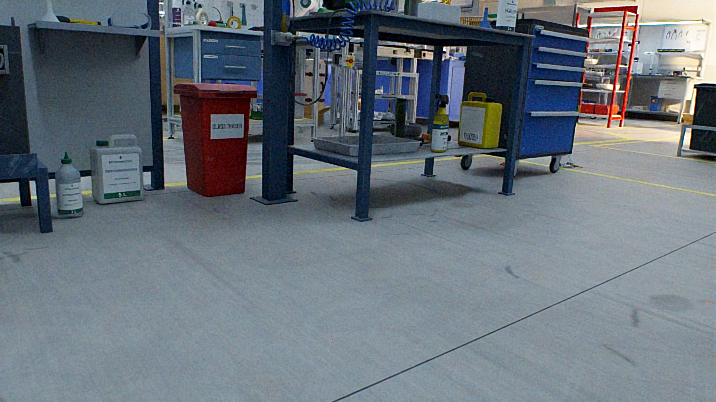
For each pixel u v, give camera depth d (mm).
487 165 3779
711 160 4730
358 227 2073
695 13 10238
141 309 1282
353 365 1082
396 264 1682
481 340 1212
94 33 2224
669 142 6228
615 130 7617
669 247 2004
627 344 1223
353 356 1117
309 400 958
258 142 4406
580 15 8705
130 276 1480
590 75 10058
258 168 3226
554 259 1803
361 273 1591
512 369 1094
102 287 1397
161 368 1035
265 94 2322
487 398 989
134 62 2351
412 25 2132
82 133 2276
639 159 4535
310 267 1619
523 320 1325
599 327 1304
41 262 1548
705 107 4723
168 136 4518
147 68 2393
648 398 1009
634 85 11286
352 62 4849
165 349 1106
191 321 1235
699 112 4767
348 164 2198
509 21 2642
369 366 1081
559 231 2154
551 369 1100
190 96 2387
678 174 3813
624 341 1237
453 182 3084
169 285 1433
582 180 3363
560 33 3162
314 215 2217
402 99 2735
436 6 2209
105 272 1499
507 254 1832
